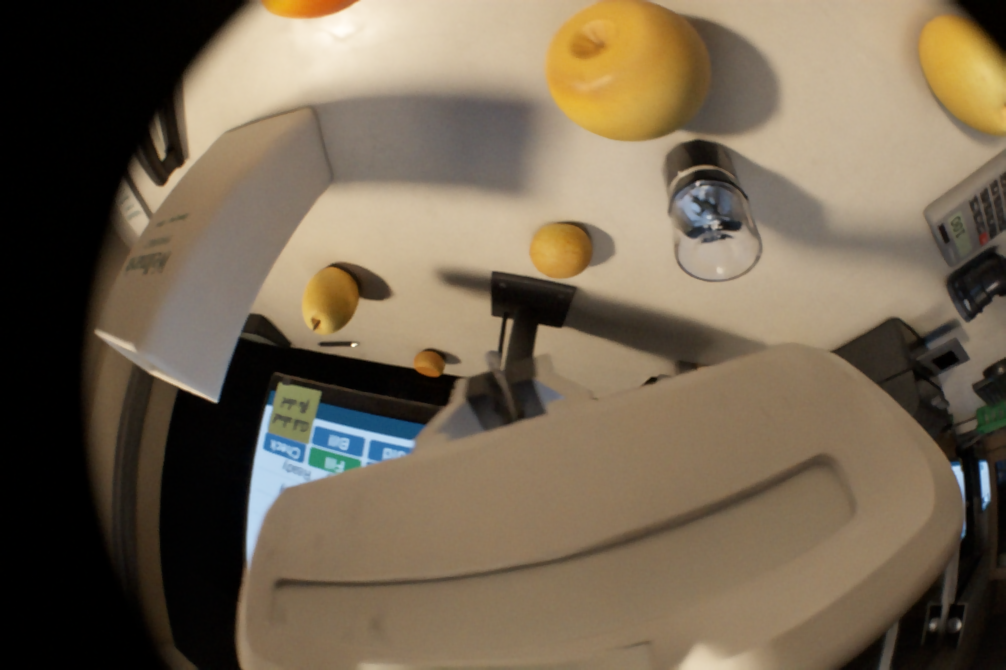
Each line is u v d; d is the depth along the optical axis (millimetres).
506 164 206
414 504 62
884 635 1773
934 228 158
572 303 388
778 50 97
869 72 82
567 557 51
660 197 234
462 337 479
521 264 322
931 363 296
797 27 77
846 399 60
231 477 1406
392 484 67
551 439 71
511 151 195
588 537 51
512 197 238
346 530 57
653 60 80
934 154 108
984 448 1246
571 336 465
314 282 269
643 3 66
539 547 51
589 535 51
